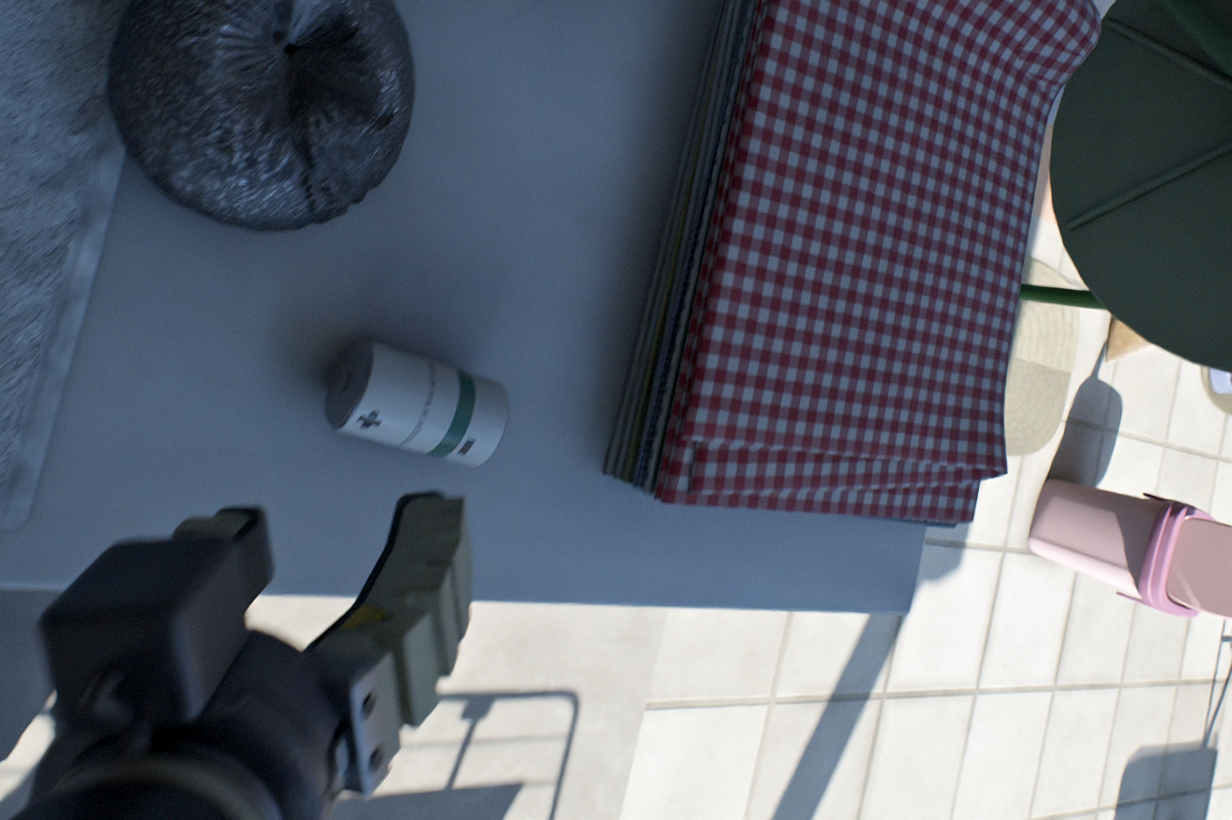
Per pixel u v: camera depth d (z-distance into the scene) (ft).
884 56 1.561
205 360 1.117
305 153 1.064
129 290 1.067
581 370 1.413
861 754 6.116
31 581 1.032
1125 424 7.714
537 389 1.373
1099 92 2.418
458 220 1.287
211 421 1.125
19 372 1.002
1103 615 7.706
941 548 6.451
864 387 1.585
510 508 1.360
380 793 4.266
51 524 1.039
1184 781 8.700
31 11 0.987
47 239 1.008
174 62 0.974
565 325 1.392
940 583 6.469
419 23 1.238
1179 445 8.248
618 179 1.429
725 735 5.433
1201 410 8.437
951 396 1.719
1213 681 8.907
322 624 4.068
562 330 1.390
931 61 1.629
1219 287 2.085
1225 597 5.944
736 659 5.444
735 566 1.612
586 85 1.387
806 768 5.832
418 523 0.819
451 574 0.763
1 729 3.428
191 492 1.118
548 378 1.382
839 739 5.987
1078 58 1.790
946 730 6.611
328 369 1.200
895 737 6.300
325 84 1.081
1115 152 2.347
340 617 0.698
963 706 6.706
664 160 1.475
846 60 1.510
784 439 1.488
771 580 1.662
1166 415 8.086
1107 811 7.941
